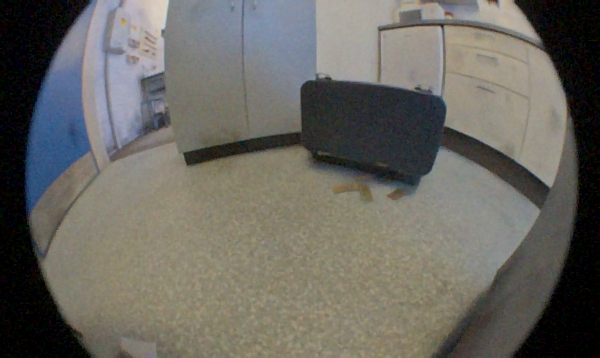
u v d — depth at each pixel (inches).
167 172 23.25
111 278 6.15
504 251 7.31
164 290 7.52
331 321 7.16
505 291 2.29
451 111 28.48
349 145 19.09
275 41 20.05
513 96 11.15
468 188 17.81
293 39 20.78
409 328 5.79
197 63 17.33
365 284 9.11
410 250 10.95
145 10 33.37
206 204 16.39
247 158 26.78
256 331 6.54
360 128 17.43
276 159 26.14
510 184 17.48
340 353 5.36
